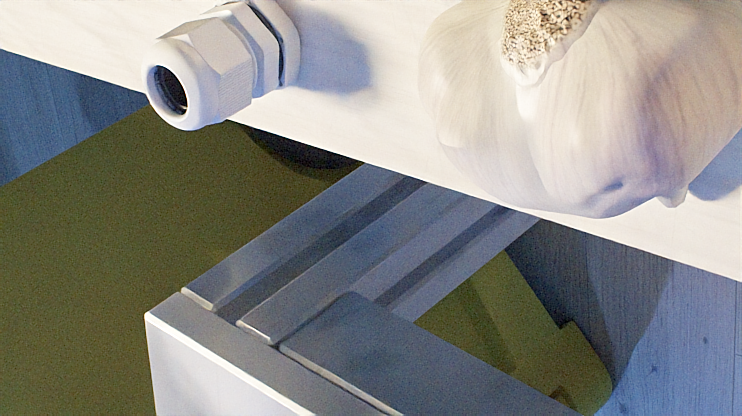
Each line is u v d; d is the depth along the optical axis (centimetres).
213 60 36.6
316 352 45.6
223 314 47.3
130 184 154.4
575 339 172.8
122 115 216.7
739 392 163.0
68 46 45.5
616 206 28.3
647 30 25.9
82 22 44.4
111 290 148.9
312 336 46.1
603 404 174.7
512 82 27.8
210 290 47.5
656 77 25.6
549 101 27.0
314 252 50.1
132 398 145.7
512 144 28.0
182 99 37.8
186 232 155.7
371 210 51.8
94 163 153.1
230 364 44.8
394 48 36.2
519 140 27.9
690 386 167.6
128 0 42.4
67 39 45.4
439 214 50.9
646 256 162.8
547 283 175.1
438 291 52.8
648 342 168.8
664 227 33.3
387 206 52.3
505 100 27.9
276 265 48.7
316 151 164.1
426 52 29.3
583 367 171.9
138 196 154.4
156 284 151.7
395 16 35.7
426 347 45.8
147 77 37.3
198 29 36.8
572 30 26.6
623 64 25.8
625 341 171.2
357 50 37.1
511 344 167.8
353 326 46.5
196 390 46.6
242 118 41.5
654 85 25.6
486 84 28.1
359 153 38.9
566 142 26.4
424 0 34.8
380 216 51.8
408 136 37.4
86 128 224.8
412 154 37.6
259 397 44.4
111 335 147.1
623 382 174.6
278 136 162.7
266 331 46.0
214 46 36.8
